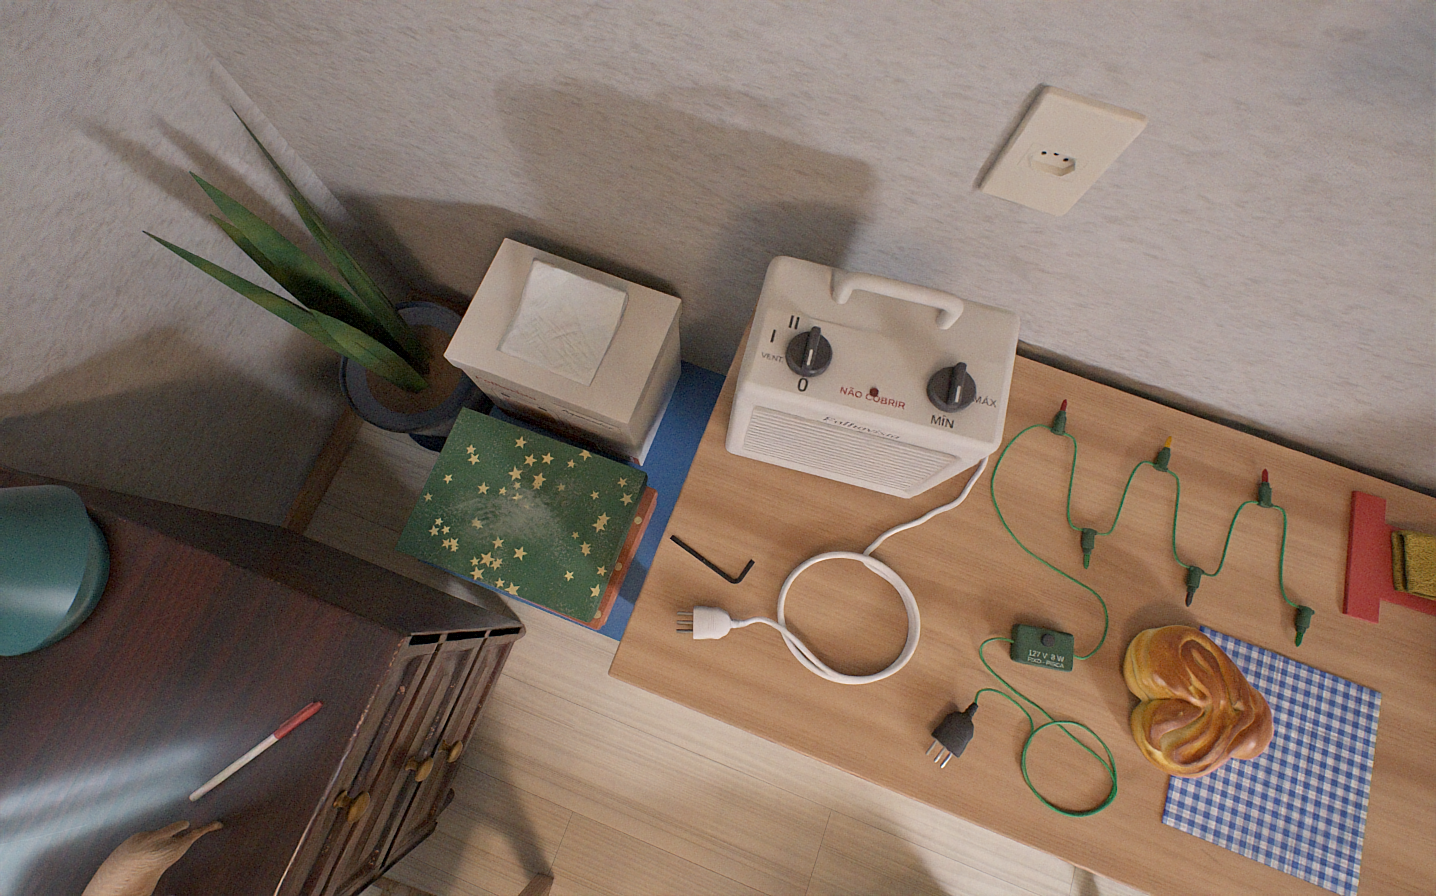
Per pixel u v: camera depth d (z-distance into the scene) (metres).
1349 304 0.589
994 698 0.710
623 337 0.947
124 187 0.858
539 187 0.914
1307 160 0.481
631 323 0.952
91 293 0.866
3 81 0.703
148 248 0.917
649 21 0.582
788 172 0.698
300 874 0.735
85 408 0.914
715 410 0.791
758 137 0.666
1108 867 0.670
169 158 0.900
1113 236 0.616
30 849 0.641
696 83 0.629
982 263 0.721
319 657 0.688
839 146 0.637
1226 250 0.584
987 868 1.308
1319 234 0.534
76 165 0.796
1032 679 0.715
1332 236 0.532
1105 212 0.593
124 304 0.913
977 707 0.695
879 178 0.658
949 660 0.720
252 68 0.899
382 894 1.108
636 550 1.152
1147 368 0.789
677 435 1.215
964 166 0.604
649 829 1.322
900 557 0.748
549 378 0.930
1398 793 0.689
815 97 0.593
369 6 0.697
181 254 0.715
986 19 0.471
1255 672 0.716
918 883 1.301
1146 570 0.746
